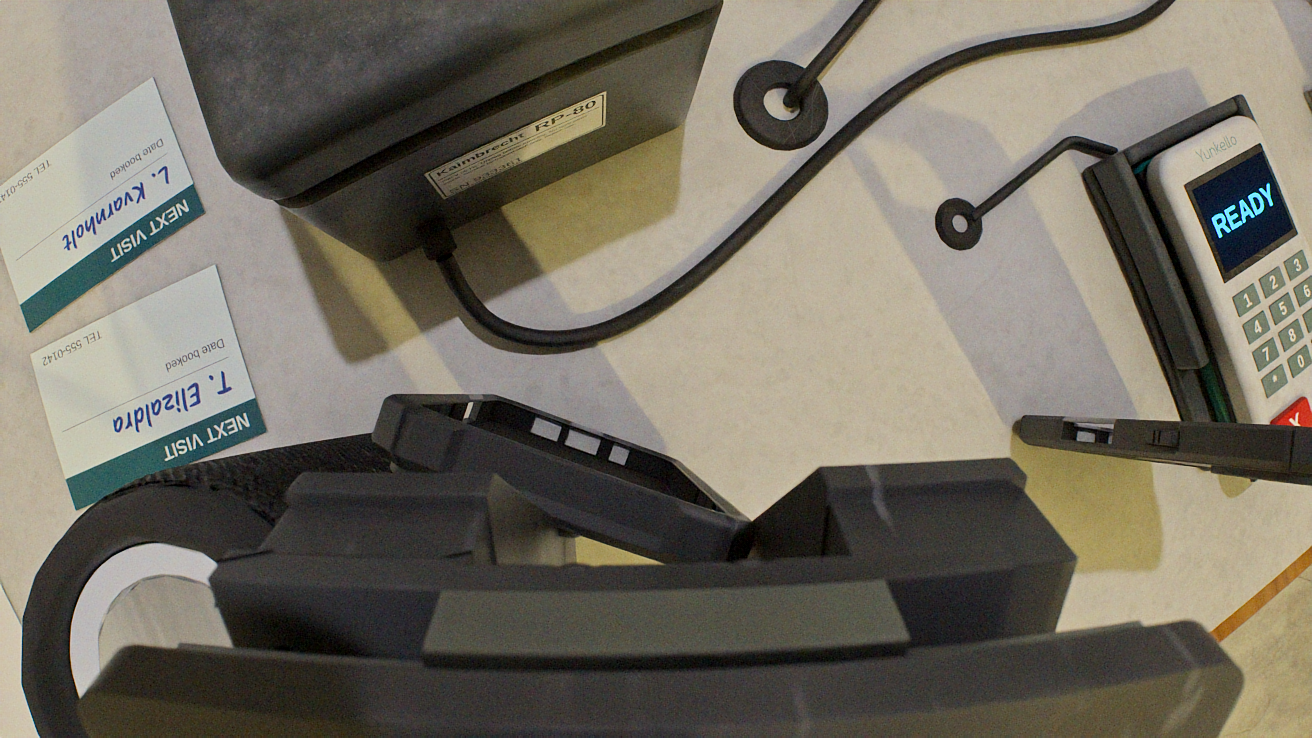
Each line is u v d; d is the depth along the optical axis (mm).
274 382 284
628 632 60
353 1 159
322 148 166
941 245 309
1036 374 311
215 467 132
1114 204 303
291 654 63
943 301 308
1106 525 312
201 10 156
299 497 83
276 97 157
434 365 290
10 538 270
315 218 205
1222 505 318
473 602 63
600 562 293
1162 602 314
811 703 52
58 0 279
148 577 119
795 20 307
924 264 308
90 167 278
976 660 55
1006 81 315
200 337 281
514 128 214
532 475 138
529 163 251
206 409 280
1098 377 314
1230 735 1297
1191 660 51
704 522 139
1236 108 299
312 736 50
